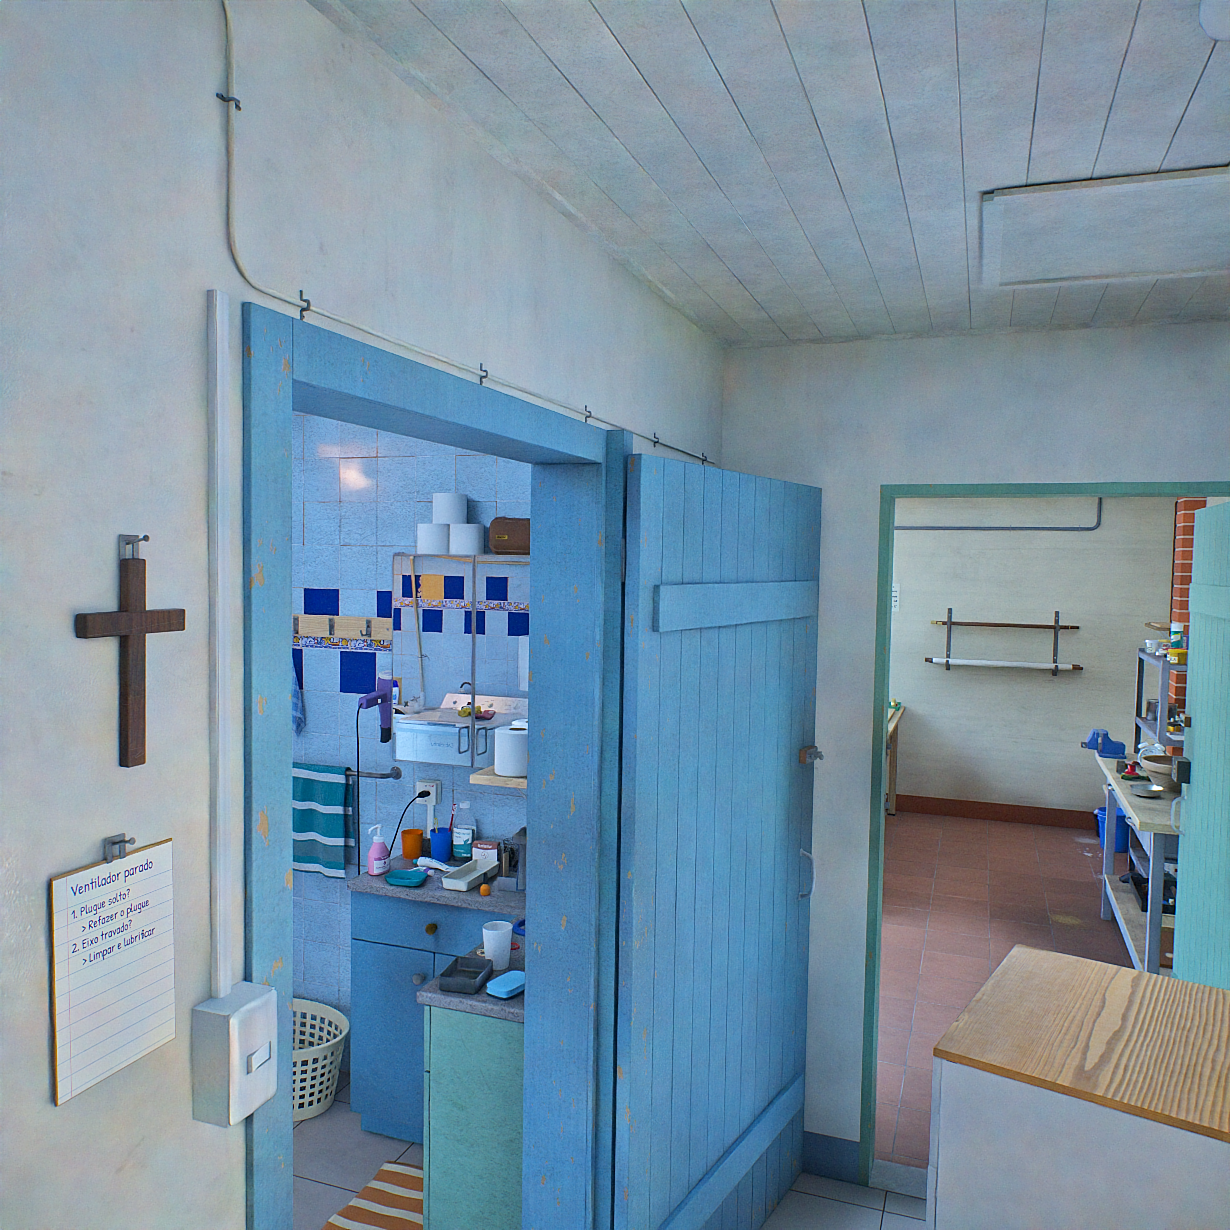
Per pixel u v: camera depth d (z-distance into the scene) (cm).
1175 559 631.3
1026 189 173.1
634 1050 215.9
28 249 84.4
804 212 188.3
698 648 233.0
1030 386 276.8
